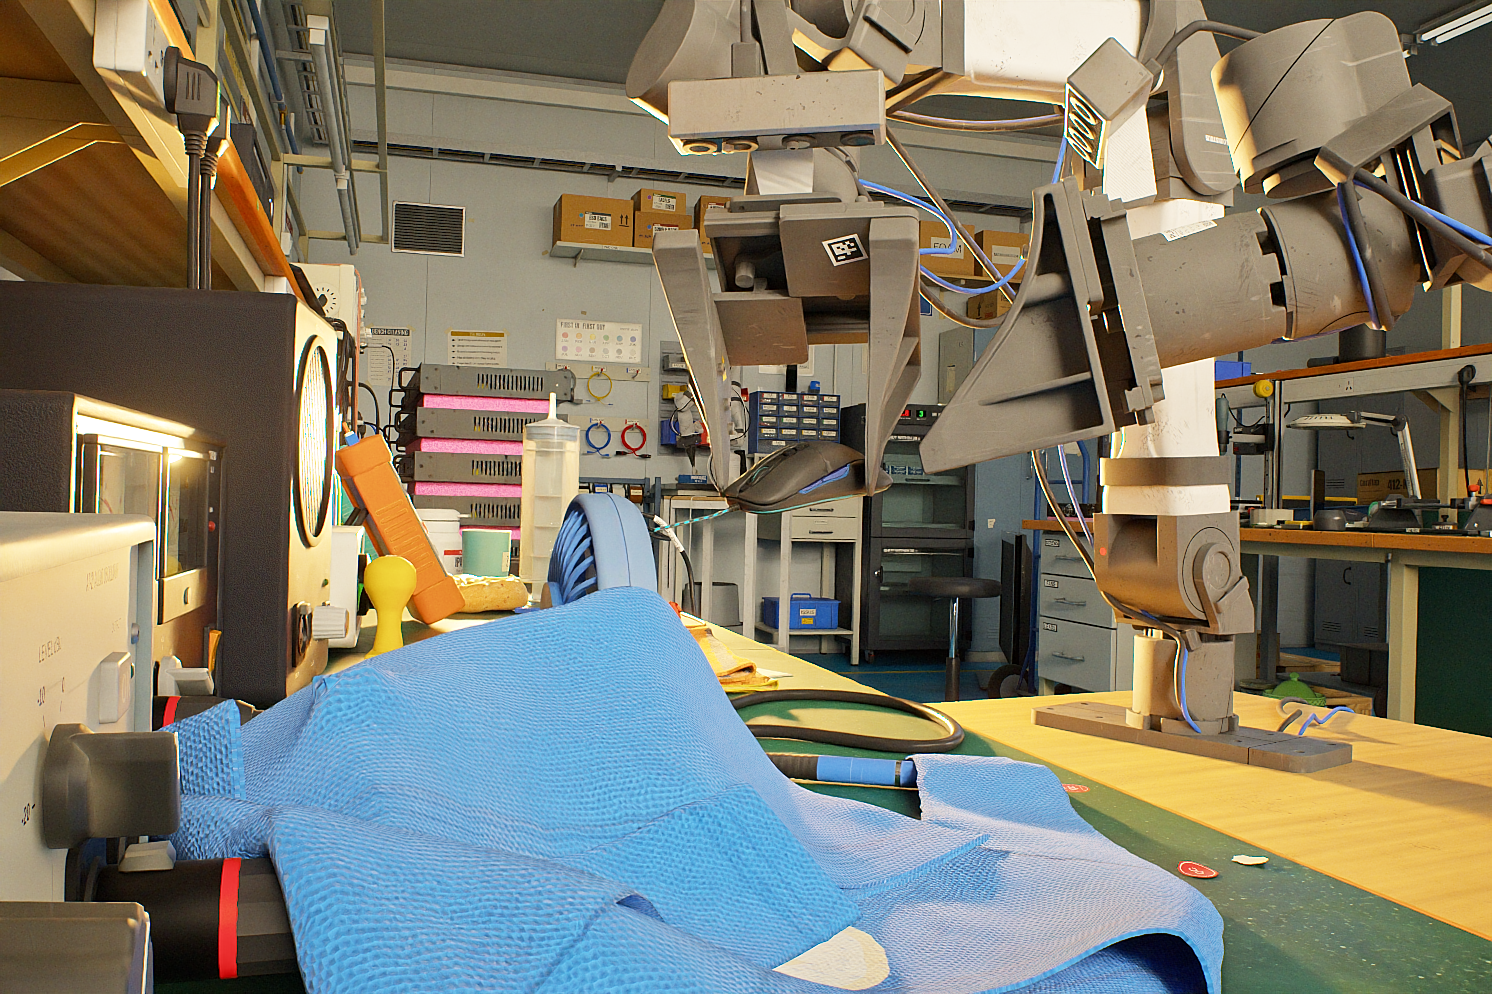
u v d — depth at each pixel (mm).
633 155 6452
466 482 1861
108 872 192
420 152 6090
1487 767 730
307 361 598
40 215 1139
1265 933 313
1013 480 6556
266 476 570
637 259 6349
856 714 635
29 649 155
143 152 829
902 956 285
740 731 419
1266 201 7553
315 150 6011
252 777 284
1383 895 348
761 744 549
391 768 270
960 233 737
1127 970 266
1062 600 3708
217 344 566
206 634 508
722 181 6521
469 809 276
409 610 1048
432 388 1835
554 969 188
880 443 583
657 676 358
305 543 616
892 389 573
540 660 346
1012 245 6801
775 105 506
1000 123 746
